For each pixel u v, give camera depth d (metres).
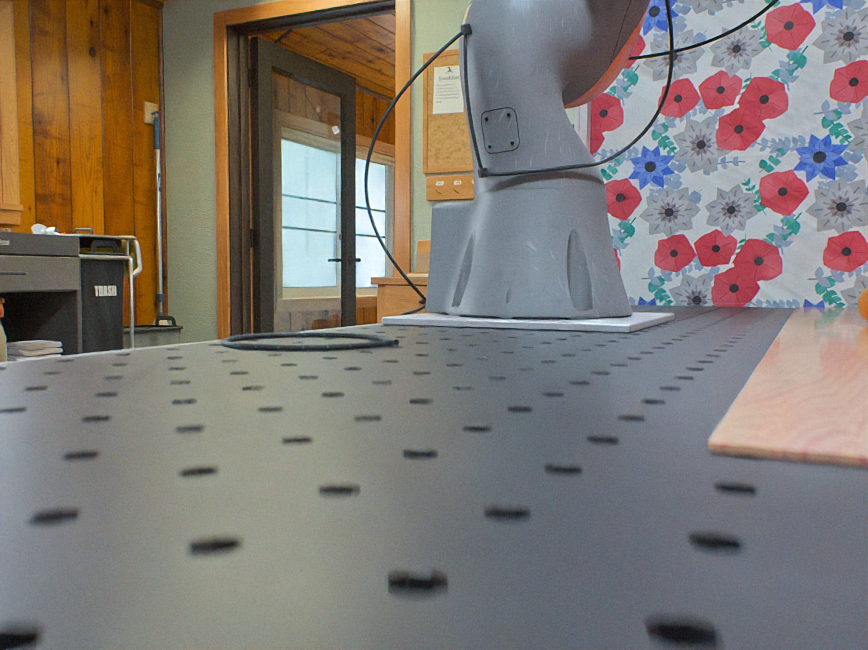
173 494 0.220
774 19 1.640
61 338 3.042
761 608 0.146
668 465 0.257
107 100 3.753
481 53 0.968
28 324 3.119
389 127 6.121
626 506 0.210
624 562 0.169
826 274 1.623
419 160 3.433
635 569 0.165
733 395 0.411
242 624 0.138
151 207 4.010
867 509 0.210
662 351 0.655
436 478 0.238
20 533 0.187
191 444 0.285
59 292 3.034
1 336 2.787
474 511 0.205
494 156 0.992
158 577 0.160
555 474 0.244
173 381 0.454
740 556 0.173
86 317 3.083
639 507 0.210
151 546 0.178
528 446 0.284
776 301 1.664
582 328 0.885
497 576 0.161
